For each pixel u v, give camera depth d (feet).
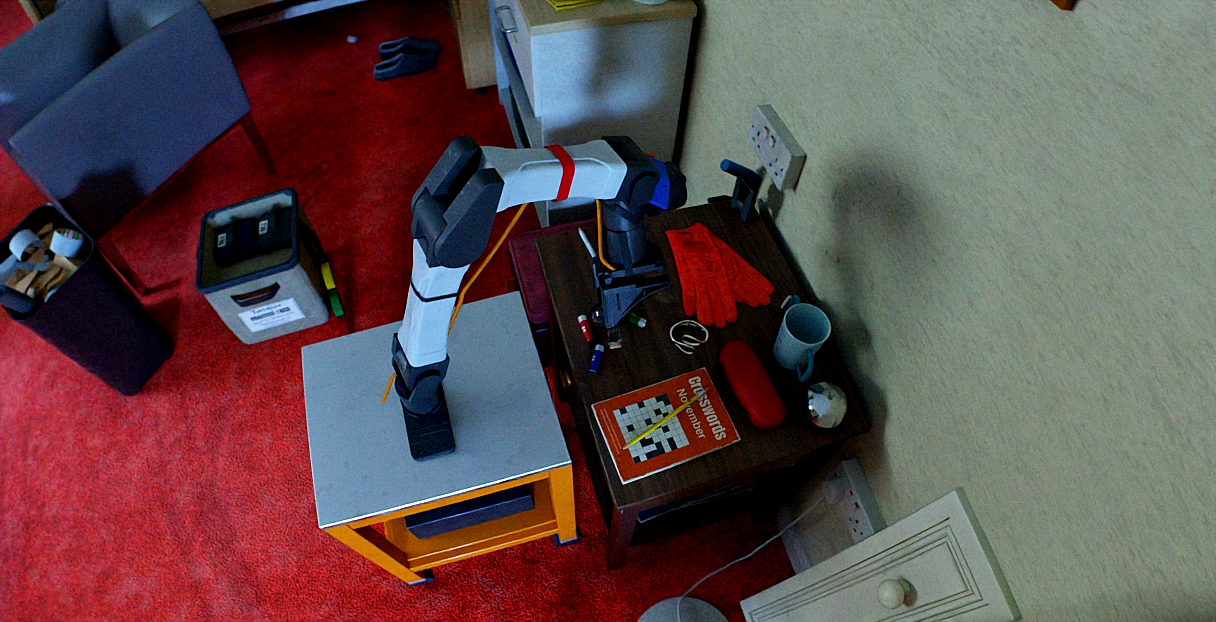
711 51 4.101
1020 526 2.246
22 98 4.915
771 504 4.449
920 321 2.693
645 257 2.959
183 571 4.442
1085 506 1.886
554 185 2.358
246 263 5.296
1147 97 1.349
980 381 2.368
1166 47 1.243
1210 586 1.383
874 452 3.325
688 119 4.857
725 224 3.838
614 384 3.237
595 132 4.722
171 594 4.330
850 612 3.334
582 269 3.614
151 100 4.874
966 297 2.352
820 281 3.519
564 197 2.441
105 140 4.630
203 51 5.117
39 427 4.991
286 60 8.103
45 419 5.042
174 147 5.370
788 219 3.711
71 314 4.166
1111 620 1.789
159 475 4.860
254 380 5.414
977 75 1.969
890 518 3.273
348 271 6.101
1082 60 1.523
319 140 7.147
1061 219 1.783
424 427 3.099
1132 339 1.597
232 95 5.701
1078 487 1.911
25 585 4.183
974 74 1.981
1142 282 1.522
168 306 5.810
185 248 6.222
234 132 7.254
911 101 2.365
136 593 4.295
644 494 2.936
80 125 4.338
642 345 3.364
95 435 5.004
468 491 2.996
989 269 2.184
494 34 6.509
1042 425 2.055
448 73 7.868
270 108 7.503
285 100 7.589
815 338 3.259
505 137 7.190
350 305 5.886
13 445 4.863
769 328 3.449
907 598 2.894
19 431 4.947
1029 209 1.912
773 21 3.221
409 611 4.450
